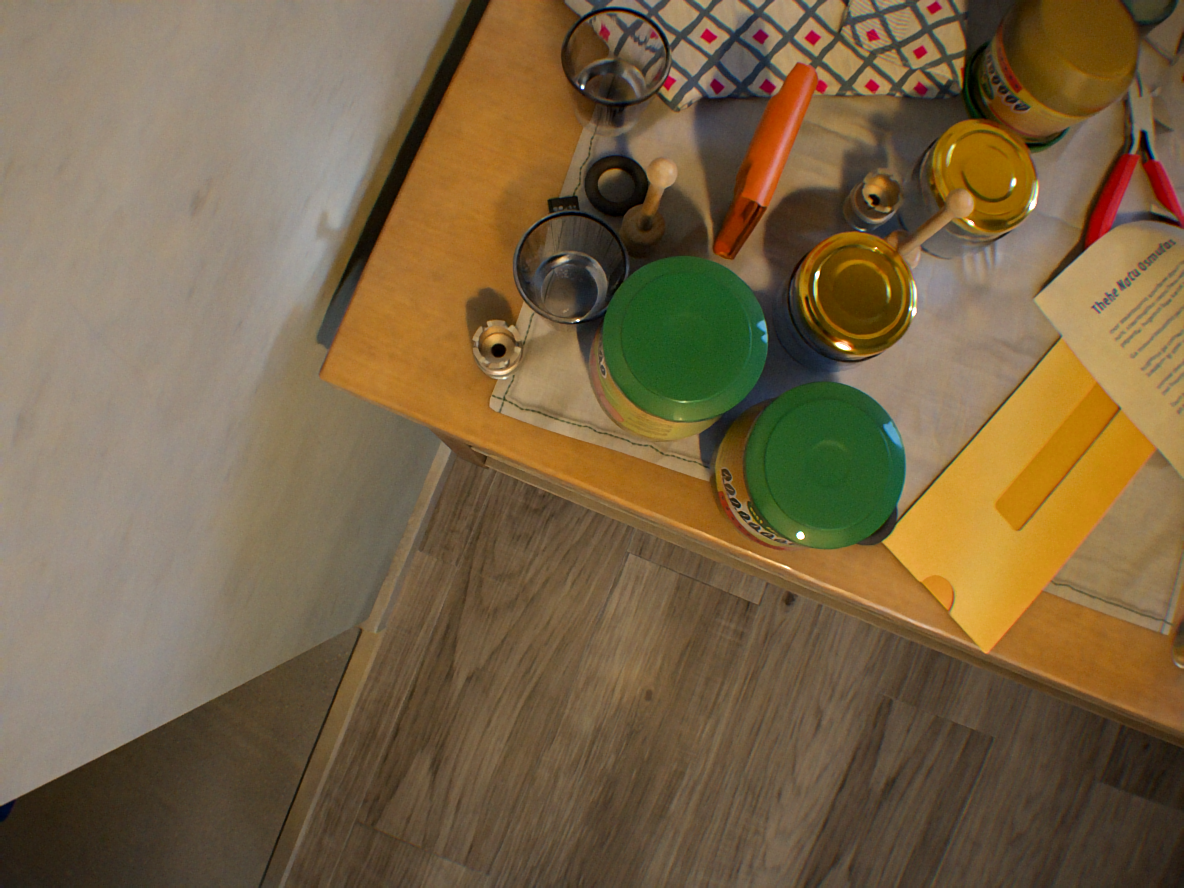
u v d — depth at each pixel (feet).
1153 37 1.774
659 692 4.502
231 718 4.468
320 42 1.290
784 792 4.466
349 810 4.440
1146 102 1.730
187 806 4.428
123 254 1.017
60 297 0.923
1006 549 1.674
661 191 1.432
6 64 0.688
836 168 1.737
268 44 1.140
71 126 0.819
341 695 4.479
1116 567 1.681
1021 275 1.725
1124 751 4.487
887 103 1.750
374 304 1.711
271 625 2.436
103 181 0.915
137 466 1.274
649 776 4.468
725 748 4.482
